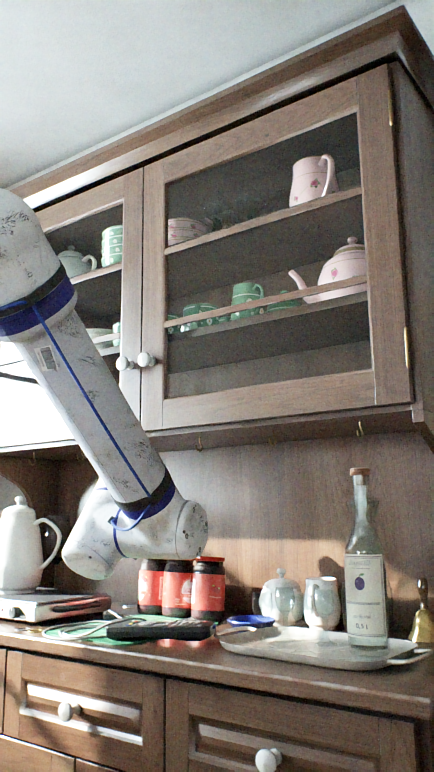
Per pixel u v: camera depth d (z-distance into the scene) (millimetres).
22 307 841
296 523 1467
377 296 1125
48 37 1666
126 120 2015
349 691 867
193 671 1019
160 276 1443
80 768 1153
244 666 988
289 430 1322
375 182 1161
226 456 1610
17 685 1282
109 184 1593
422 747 840
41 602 1387
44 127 2049
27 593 1548
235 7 1571
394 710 829
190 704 1037
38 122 2023
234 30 1645
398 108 1179
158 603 1491
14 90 1871
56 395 940
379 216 1146
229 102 1370
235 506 1571
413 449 1335
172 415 1361
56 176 1677
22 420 1656
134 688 1109
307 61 1257
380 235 1140
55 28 1636
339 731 887
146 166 1524
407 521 1319
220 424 1308
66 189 1679
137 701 1101
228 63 1764
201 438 1447
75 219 1656
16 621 1435
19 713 1267
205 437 1429
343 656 1047
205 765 1003
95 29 1639
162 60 1751
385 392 1090
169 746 1048
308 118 1270
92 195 1626
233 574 1545
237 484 1578
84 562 1155
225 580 1556
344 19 1610
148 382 1415
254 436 1416
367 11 1585
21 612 1390
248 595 1512
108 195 1589
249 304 1288
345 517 1400
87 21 1613
